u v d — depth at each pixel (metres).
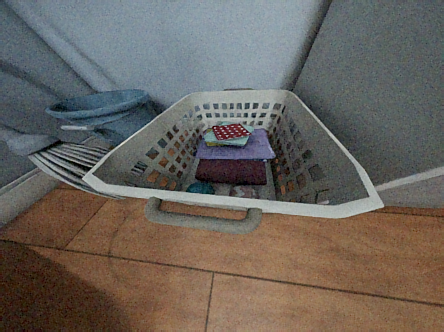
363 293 0.209
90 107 0.457
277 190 0.345
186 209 0.339
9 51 0.333
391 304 0.198
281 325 0.190
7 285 0.244
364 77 0.182
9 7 0.329
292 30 0.322
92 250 0.280
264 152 0.366
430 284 0.212
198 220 0.100
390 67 0.151
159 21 0.329
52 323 0.205
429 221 0.283
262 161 0.359
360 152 0.181
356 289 0.212
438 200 0.237
